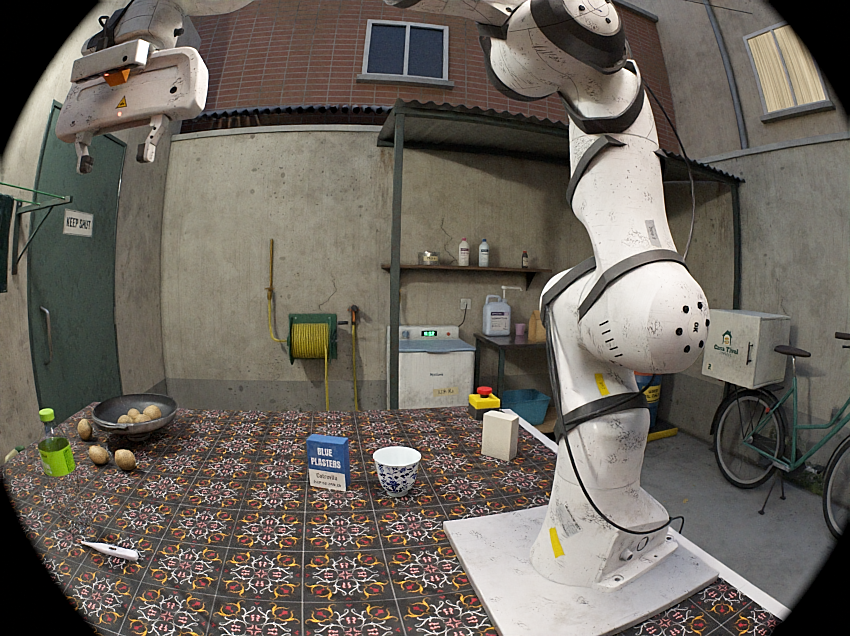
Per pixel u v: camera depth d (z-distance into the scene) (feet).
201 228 8.804
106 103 0.929
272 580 1.447
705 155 13.964
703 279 9.768
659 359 1.133
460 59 13.147
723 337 6.880
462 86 13.288
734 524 5.400
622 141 1.260
